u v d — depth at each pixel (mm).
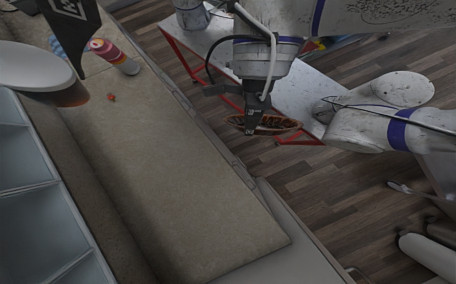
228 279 407
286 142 1087
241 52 176
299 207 1261
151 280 414
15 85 121
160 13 1738
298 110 655
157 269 436
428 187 1234
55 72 138
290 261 380
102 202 453
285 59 173
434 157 990
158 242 450
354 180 1277
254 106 202
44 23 640
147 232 457
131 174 494
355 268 329
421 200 1219
